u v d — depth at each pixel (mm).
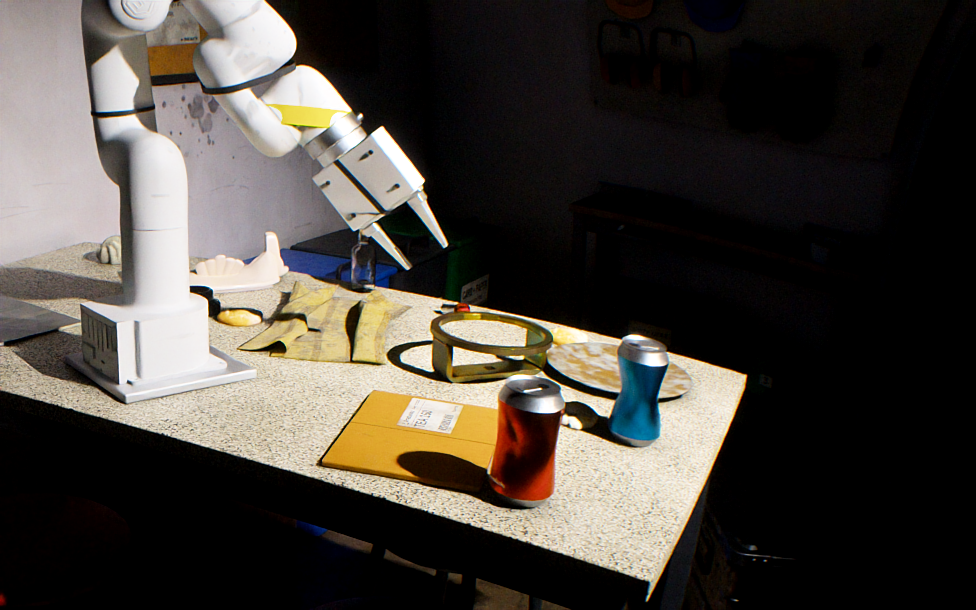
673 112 2412
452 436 1030
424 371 1232
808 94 2031
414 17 2837
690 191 2497
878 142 2008
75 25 1855
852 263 2061
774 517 1616
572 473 952
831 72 2022
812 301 2322
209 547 2133
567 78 2635
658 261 2670
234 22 1067
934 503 1604
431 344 1327
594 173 2711
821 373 2375
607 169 2673
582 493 912
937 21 1861
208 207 2315
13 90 1796
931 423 1850
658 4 2286
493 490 907
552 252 2924
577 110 2660
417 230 2683
